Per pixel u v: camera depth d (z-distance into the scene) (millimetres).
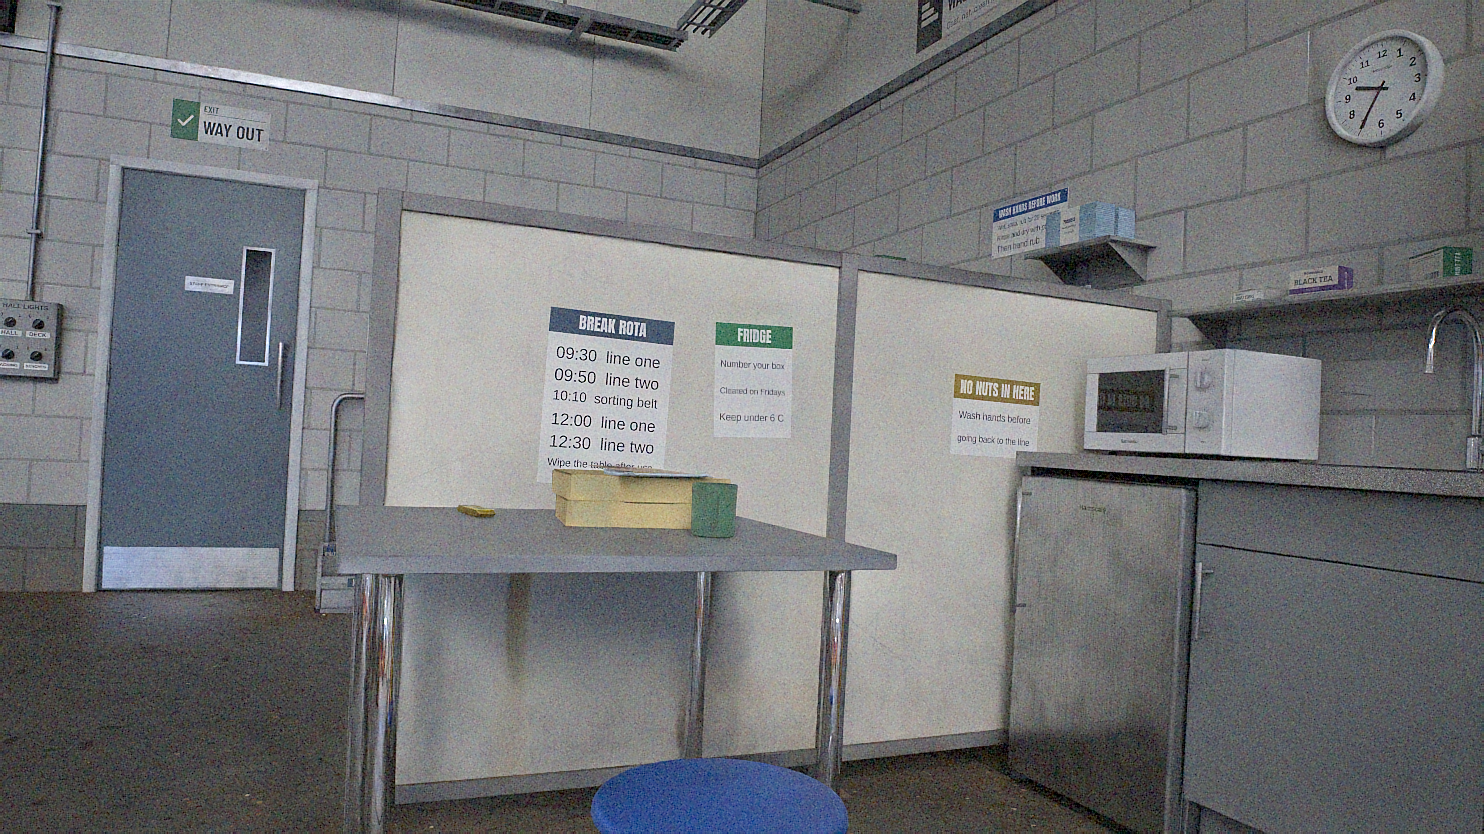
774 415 2385
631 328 2236
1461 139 2153
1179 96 2930
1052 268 3269
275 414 4820
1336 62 2450
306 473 4880
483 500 2102
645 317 2251
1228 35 2769
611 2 5519
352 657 1980
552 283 2162
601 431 2208
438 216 2061
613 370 2219
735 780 1232
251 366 4775
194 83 4660
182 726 2661
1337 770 1769
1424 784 1621
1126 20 3147
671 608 2278
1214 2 2819
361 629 1851
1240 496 2006
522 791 2126
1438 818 1595
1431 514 1642
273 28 4802
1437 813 1597
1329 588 1810
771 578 2384
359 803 1845
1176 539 2106
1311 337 2485
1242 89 2716
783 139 5590
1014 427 2686
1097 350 2810
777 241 5594
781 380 2393
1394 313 2285
